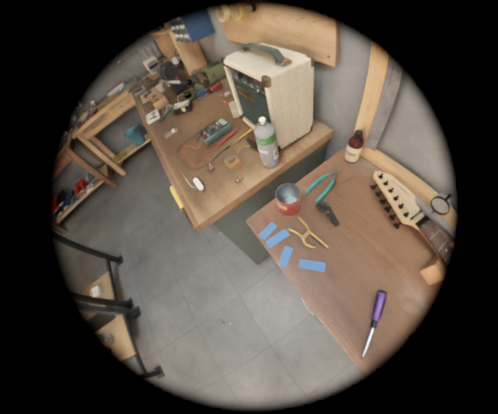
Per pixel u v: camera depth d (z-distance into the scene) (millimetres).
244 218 768
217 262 1465
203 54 1211
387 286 411
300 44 510
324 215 541
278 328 1144
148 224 1830
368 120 492
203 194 663
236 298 1298
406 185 511
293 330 1118
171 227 1742
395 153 504
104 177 2076
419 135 402
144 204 1986
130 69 1825
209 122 883
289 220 559
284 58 454
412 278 402
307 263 486
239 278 1364
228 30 749
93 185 2158
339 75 499
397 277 414
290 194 583
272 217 577
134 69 1854
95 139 2050
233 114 824
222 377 1057
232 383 1028
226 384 1030
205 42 1063
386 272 427
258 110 630
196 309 1319
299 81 487
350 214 523
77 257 1867
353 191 555
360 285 429
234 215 706
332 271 462
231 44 851
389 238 464
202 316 1285
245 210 728
